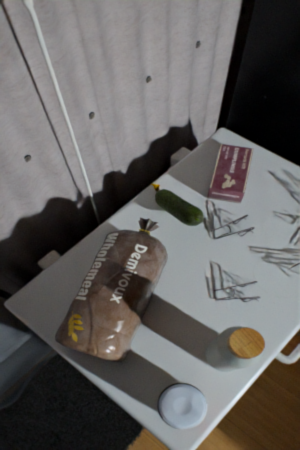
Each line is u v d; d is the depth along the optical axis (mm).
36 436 1364
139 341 717
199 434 641
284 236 810
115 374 690
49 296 765
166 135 974
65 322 629
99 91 679
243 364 524
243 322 727
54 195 820
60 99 558
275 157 910
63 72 579
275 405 1396
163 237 819
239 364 525
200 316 735
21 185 693
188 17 714
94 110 720
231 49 911
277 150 1085
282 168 894
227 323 727
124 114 802
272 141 1069
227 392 670
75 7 527
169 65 774
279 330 718
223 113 1186
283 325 722
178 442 636
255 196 860
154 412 659
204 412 551
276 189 867
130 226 834
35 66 554
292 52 812
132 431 1364
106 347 600
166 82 804
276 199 854
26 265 947
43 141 654
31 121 603
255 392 1419
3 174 649
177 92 891
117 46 645
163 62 750
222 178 827
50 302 759
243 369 687
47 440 1363
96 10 543
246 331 507
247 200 856
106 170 911
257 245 802
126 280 646
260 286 760
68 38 562
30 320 743
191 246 806
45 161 705
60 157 726
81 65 618
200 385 677
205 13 758
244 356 492
